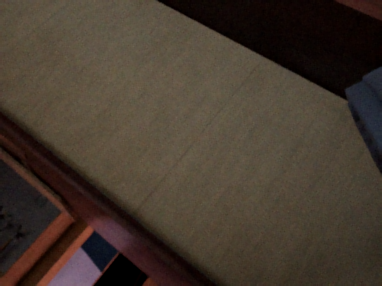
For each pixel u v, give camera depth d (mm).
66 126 2572
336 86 2542
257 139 2446
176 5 3023
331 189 2256
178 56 2819
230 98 2612
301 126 2475
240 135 2467
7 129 2457
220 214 2218
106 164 2416
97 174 2385
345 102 2546
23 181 4545
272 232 2151
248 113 2545
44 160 2332
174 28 2960
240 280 2036
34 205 4388
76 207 2666
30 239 4196
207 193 2285
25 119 2617
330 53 2402
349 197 2226
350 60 2343
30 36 3000
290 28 2471
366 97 71
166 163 2397
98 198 2192
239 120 2522
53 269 4357
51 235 4343
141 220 2226
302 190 2263
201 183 2319
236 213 2216
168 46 2872
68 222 4476
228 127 2501
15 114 2642
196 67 2760
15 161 2901
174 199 2278
